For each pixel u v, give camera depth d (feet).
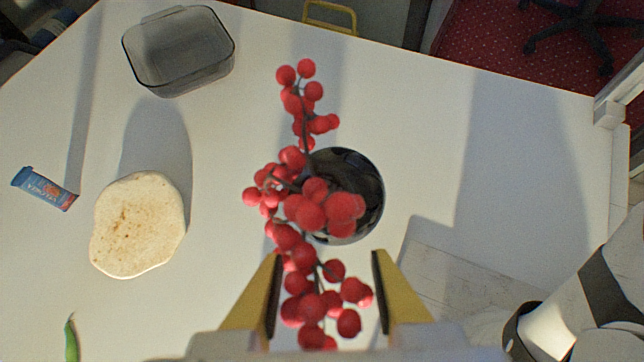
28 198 2.188
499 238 1.956
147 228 1.958
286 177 0.435
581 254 1.898
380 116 2.400
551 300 0.922
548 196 2.068
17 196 2.198
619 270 0.717
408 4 3.995
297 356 0.205
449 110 2.403
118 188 1.986
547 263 1.881
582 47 5.951
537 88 2.468
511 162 2.188
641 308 0.633
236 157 2.280
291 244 0.368
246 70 2.658
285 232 0.372
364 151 2.267
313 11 4.650
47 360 1.743
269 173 0.422
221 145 2.330
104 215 1.937
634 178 4.691
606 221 1.982
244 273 1.912
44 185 1.937
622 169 2.147
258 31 2.867
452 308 1.739
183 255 1.974
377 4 4.161
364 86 2.537
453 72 2.571
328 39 2.791
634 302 0.649
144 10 3.048
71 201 2.129
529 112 2.369
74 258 1.990
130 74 2.679
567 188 2.088
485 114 2.375
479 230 1.982
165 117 2.463
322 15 4.641
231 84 2.593
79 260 1.983
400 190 2.121
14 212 2.144
